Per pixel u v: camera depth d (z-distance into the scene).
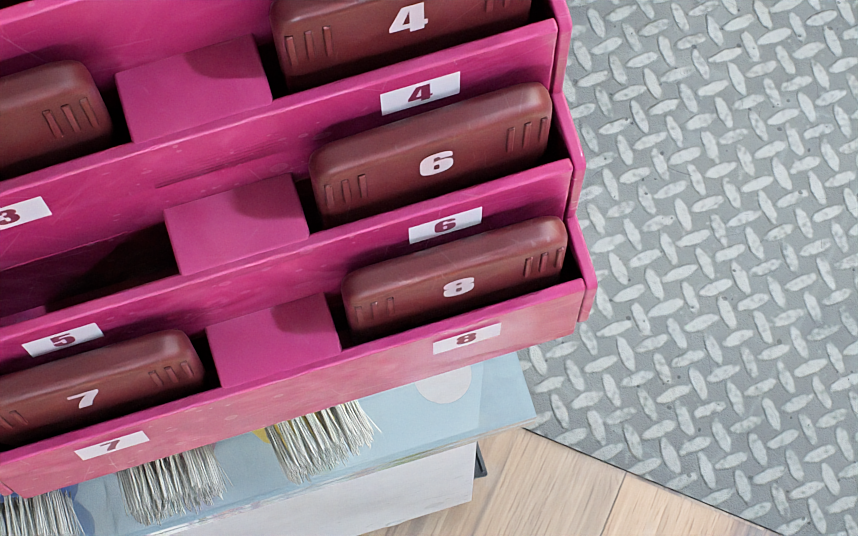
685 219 1.412
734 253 1.406
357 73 0.417
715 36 1.443
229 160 0.424
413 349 0.484
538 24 0.409
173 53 0.406
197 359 0.466
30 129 0.391
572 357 1.389
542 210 0.468
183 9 0.387
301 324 0.476
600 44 1.442
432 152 0.424
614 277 1.402
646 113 1.430
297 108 0.406
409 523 1.373
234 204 0.441
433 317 0.488
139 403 0.480
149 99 0.405
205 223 0.440
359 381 0.500
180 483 0.638
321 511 1.165
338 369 0.480
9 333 0.436
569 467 1.382
